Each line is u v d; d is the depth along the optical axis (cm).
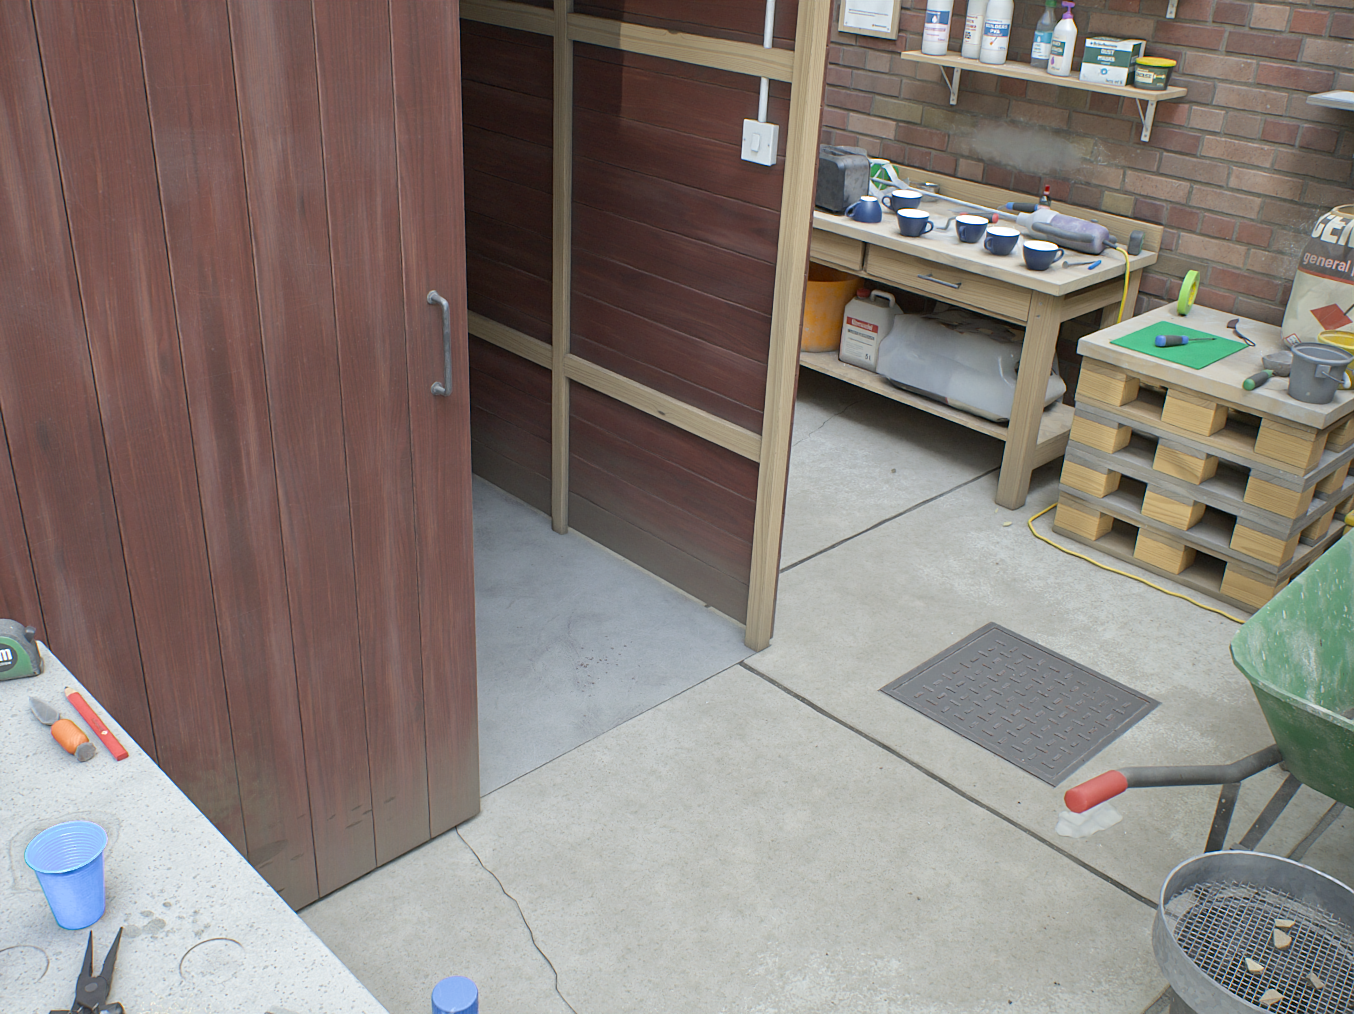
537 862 257.7
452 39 197.9
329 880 243.7
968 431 465.5
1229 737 306.4
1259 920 221.0
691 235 309.1
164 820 137.1
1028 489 424.3
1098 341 368.0
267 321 193.0
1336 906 216.4
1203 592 367.0
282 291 192.9
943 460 441.8
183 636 202.3
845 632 340.0
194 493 194.7
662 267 319.6
